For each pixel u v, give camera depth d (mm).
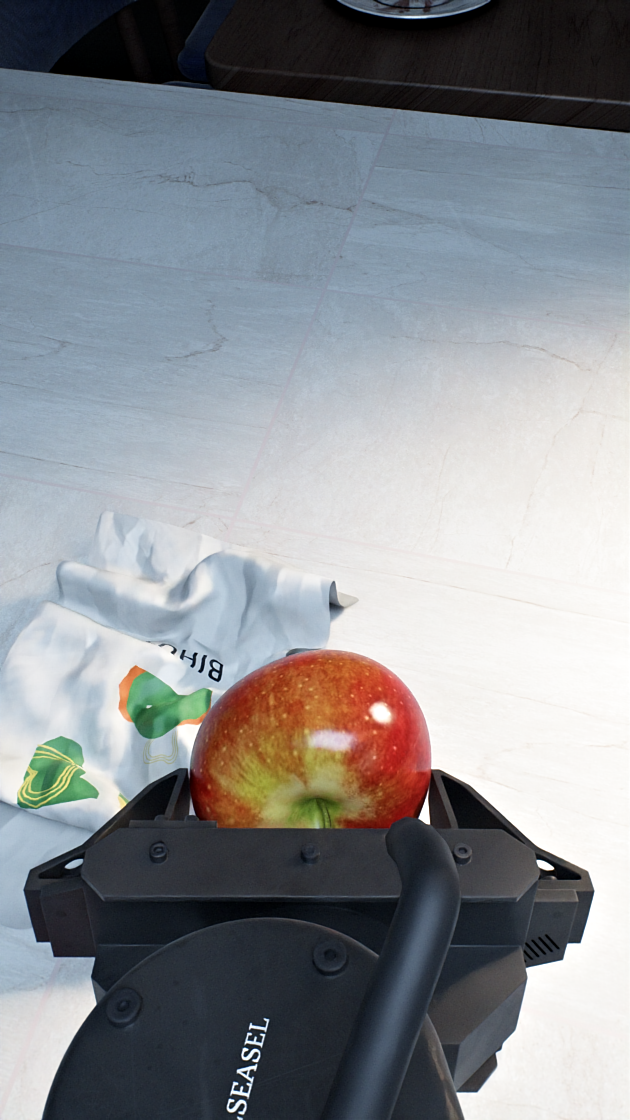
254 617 478
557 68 870
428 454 588
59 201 775
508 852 219
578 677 488
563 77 859
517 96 848
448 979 224
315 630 472
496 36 912
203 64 1496
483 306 674
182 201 769
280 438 600
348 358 645
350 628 511
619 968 401
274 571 476
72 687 467
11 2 1121
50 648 480
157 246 732
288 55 902
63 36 1233
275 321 672
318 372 637
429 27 929
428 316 670
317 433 602
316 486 574
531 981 399
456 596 521
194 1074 131
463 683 488
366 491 571
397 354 646
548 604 516
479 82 858
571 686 485
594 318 662
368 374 634
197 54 1495
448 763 461
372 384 628
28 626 485
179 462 590
